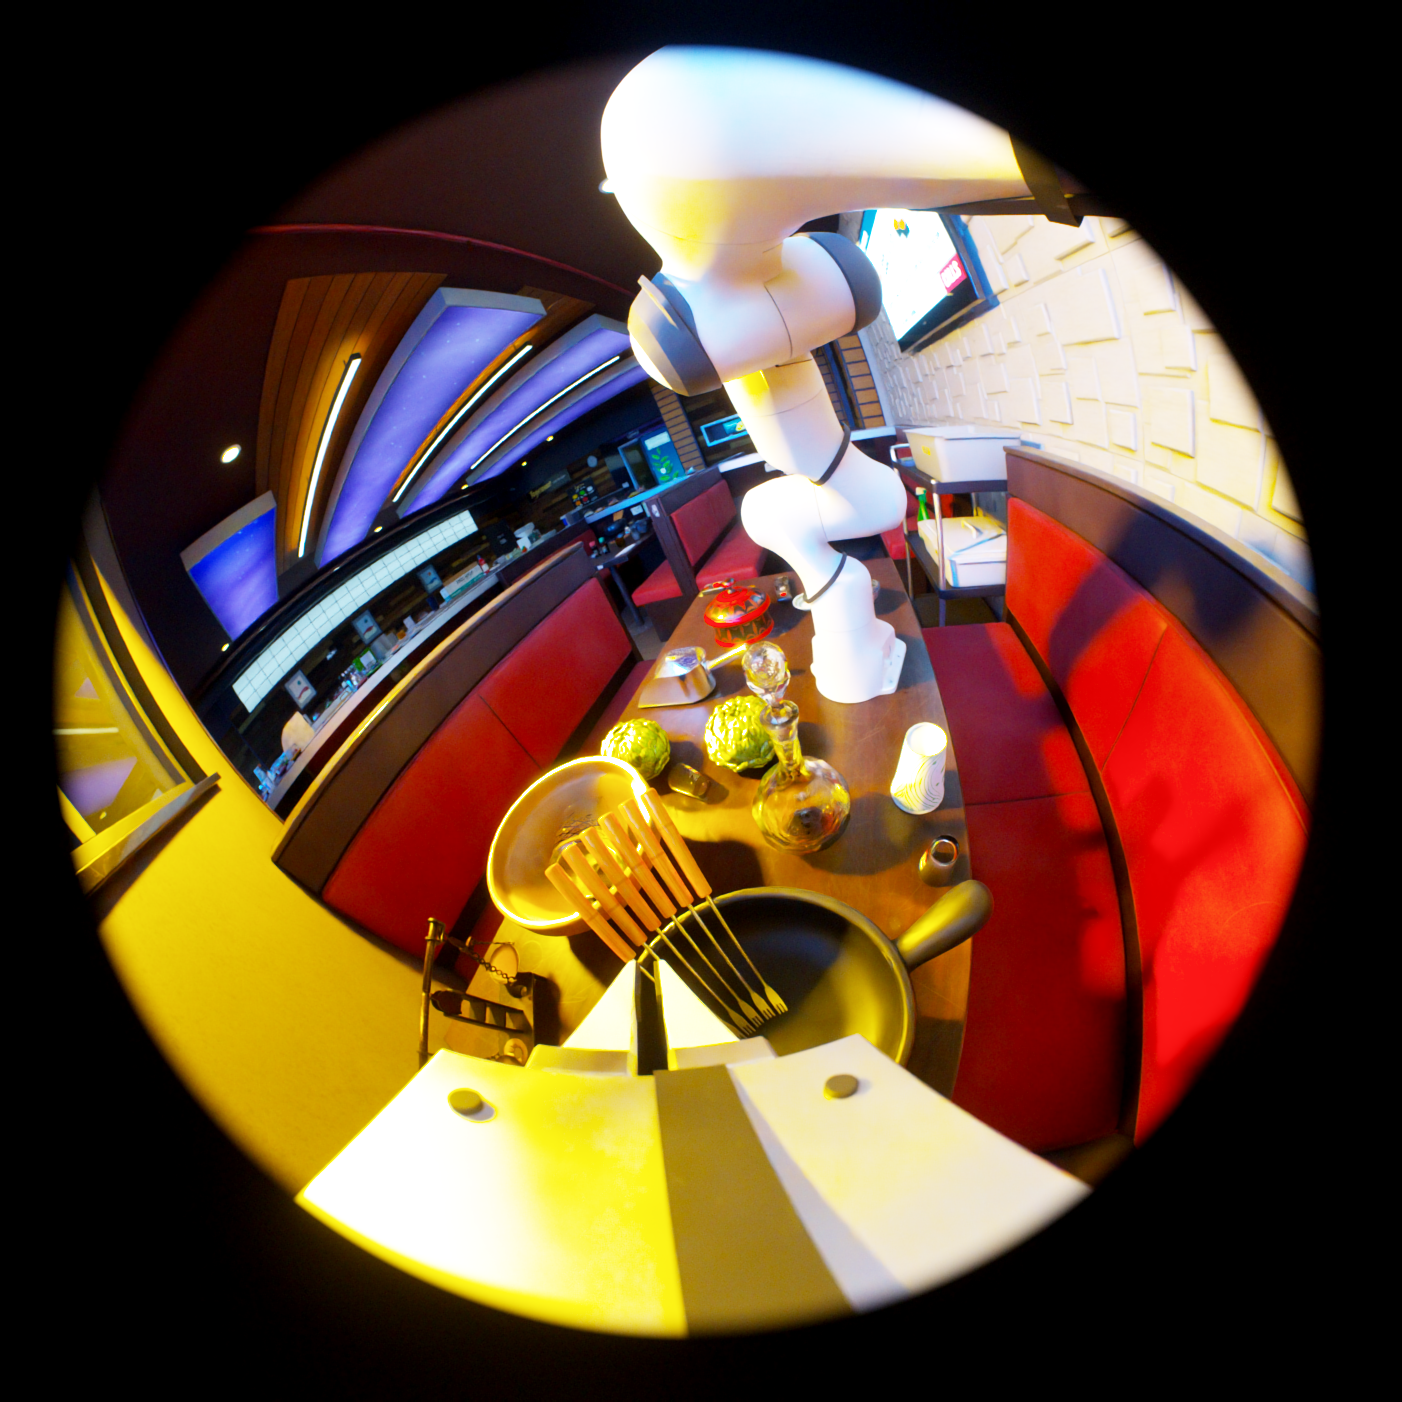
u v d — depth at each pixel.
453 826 0.791
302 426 0.921
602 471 7.230
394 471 2.388
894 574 0.889
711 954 0.286
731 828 0.505
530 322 1.387
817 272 0.117
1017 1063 0.173
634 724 0.634
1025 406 0.570
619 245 1.046
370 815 0.609
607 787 0.556
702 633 1.020
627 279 1.527
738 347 0.176
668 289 0.140
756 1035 0.215
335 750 1.587
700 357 0.182
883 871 0.363
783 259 0.114
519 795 1.009
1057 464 0.390
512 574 2.943
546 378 2.513
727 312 0.150
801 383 0.259
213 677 2.010
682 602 2.508
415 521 5.483
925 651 0.617
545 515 8.478
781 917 0.284
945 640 0.994
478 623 0.951
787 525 0.457
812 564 0.482
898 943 0.183
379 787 0.645
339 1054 0.108
